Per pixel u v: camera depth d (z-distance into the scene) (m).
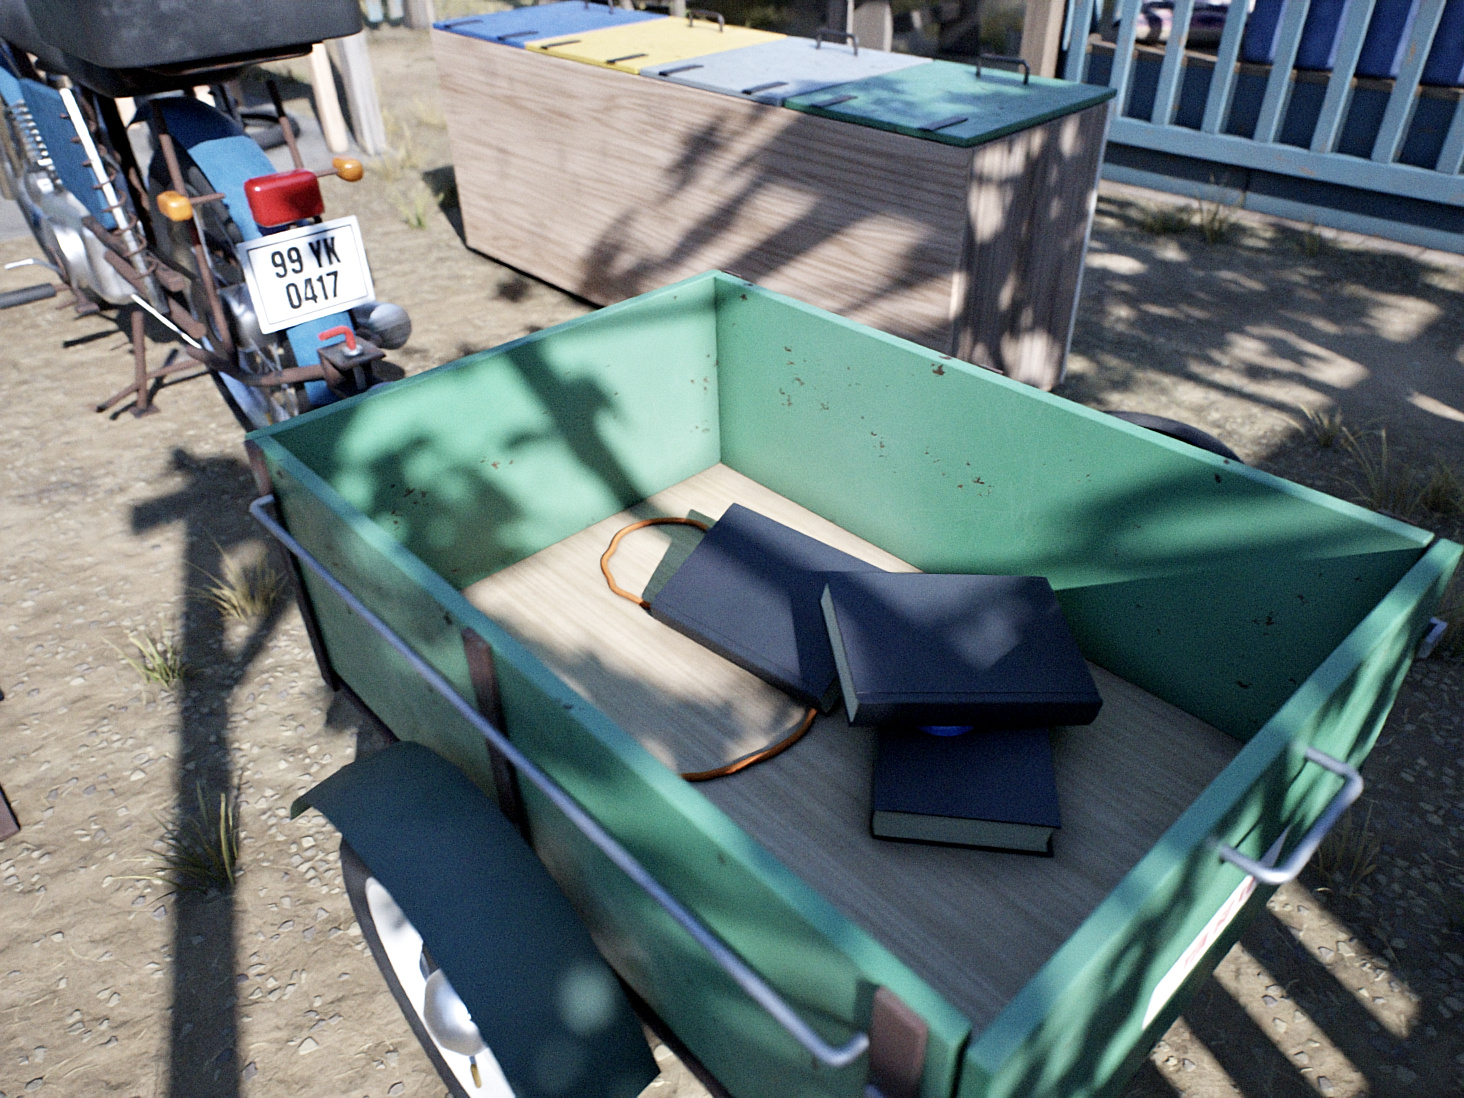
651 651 1.182
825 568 1.150
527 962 0.756
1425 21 2.709
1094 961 0.548
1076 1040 0.595
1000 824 0.930
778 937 0.607
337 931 1.245
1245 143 3.128
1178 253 2.978
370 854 0.794
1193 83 3.212
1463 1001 1.143
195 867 1.326
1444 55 2.747
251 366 2.114
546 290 2.875
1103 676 1.130
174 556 1.883
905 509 1.266
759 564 1.180
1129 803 0.988
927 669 0.989
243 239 1.643
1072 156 1.942
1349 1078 1.078
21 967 1.220
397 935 1.031
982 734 1.009
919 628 1.025
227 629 1.710
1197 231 3.120
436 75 5.201
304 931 1.246
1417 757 1.426
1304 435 2.114
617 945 0.829
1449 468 1.903
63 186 2.258
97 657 1.662
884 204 1.891
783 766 1.036
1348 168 2.959
